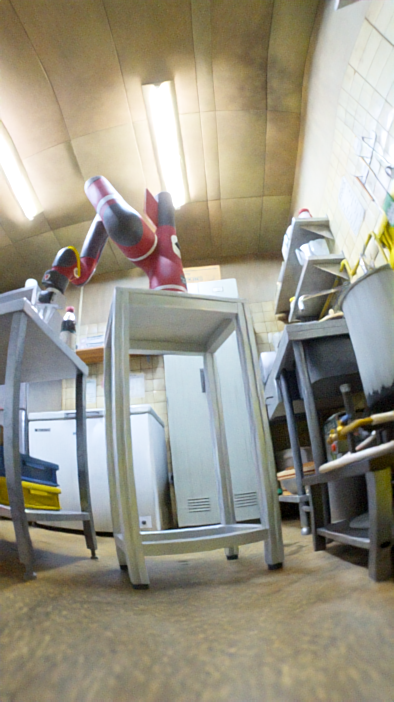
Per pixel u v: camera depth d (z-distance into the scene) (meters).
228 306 1.058
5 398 0.760
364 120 1.081
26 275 3.178
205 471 2.117
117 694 0.260
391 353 0.759
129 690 0.261
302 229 2.034
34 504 0.873
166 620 0.406
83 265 1.290
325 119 1.495
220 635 0.335
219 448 1.164
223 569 0.859
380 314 0.800
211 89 1.644
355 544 0.565
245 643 0.306
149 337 1.227
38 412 2.376
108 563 0.966
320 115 1.536
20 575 0.588
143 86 1.540
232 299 1.072
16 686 0.298
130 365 2.967
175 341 1.279
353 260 1.739
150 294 0.985
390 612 0.321
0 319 0.879
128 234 1.116
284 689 0.243
